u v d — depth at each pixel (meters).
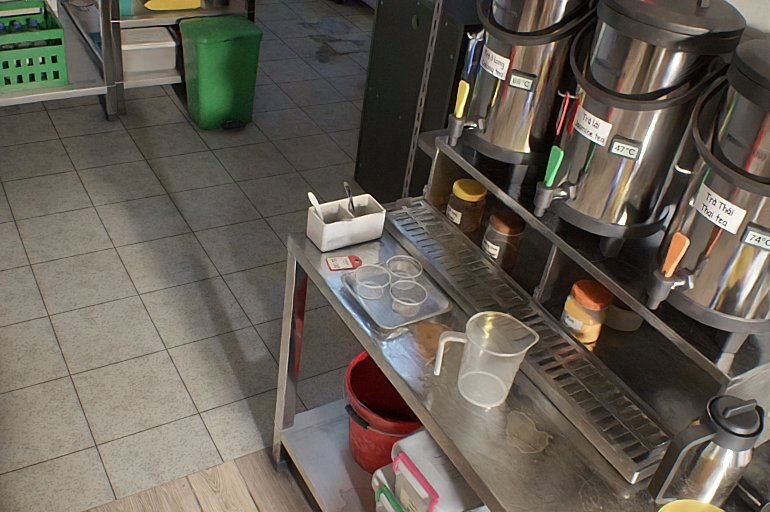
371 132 3.302
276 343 2.600
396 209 1.867
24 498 2.003
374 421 1.858
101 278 2.757
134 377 2.399
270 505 2.091
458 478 1.615
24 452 2.121
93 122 3.661
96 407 2.284
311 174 3.530
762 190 1.102
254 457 2.212
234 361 2.508
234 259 2.944
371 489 1.970
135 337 2.540
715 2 1.288
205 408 2.335
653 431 1.353
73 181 3.235
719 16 1.229
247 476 2.157
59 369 2.386
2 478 2.042
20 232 2.911
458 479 1.613
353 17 5.294
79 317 2.583
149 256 2.893
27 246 2.849
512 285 1.646
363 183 3.461
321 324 2.706
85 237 2.937
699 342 1.303
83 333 2.525
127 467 2.130
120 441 2.197
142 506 2.037
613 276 1.427
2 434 2.158
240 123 3.750
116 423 2.247
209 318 2.659
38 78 3.464
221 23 3.559
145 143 3.563
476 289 1.618
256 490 2.124
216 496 2.092
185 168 3.431
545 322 1.564
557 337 1.565
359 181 3.495
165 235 3.012
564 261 1.575
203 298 2.739
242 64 3.619
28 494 2.015
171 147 3.564
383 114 3.175
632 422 1.399
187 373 2.440
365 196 1.780
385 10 3.013
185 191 3.282
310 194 1.721
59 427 2.208
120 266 2.825
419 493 1.590
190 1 3.672
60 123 3.614
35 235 2.908
